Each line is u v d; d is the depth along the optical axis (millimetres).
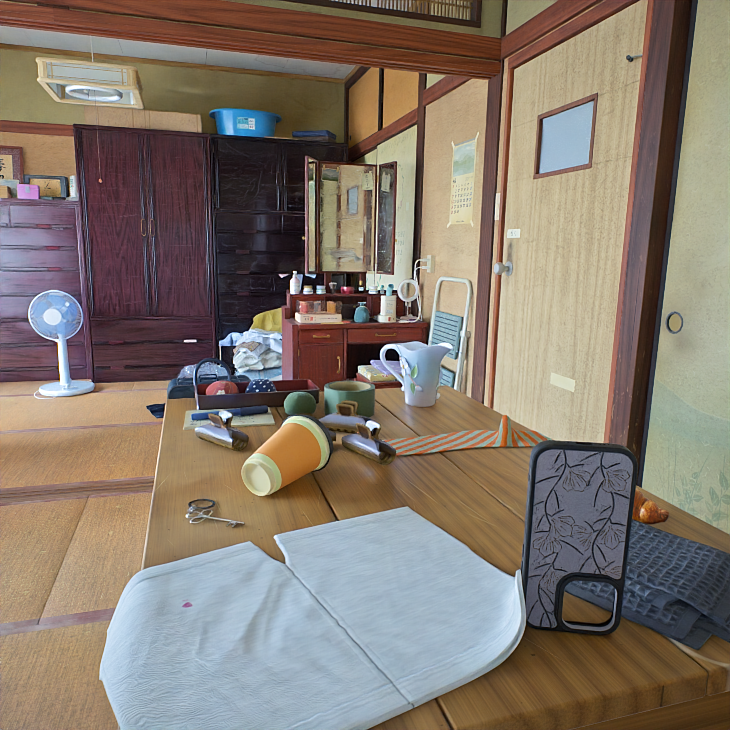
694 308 1688
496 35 2540
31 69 4373
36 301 3863
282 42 2286
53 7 2058
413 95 3685
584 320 2097
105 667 423
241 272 4488
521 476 786
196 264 4406
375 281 4465
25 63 4356
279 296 4627
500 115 2588
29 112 4421
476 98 2799
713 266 1622
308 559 557
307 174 3234
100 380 4372
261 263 4539
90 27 2111
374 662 419
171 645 432
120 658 422
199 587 507
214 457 835
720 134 1585
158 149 4186
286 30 2273
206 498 697
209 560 551
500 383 2688
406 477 775
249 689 391
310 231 3339
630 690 403
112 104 3601
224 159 4323
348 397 1029
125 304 4319
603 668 423
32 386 4224
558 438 2273
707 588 501
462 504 695
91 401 3845
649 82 1743
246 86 4811
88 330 4278
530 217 2403
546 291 2314
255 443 899
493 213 2666
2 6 2014
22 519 2170
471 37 2481
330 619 467
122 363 4391
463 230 2983
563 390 2231
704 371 1663
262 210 4467
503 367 2656
